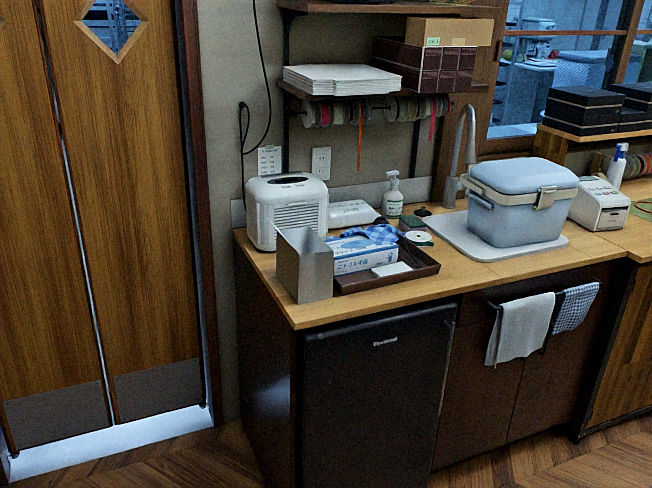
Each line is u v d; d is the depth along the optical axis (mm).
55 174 1590
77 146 1583
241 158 1720
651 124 2146
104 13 5789
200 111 1616
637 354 2040
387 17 1744
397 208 1929
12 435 1882
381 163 1967
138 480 1917
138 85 1582
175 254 1851
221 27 1553
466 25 1519
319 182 1677
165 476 1936
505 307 1585
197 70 1564
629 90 2154
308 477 1588
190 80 1567
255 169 1777
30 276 1683
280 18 1609
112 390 1972
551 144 2130
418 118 1852
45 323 1765
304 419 1486
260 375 1763
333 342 1406
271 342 1573
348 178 1937
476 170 1748
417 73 1542
